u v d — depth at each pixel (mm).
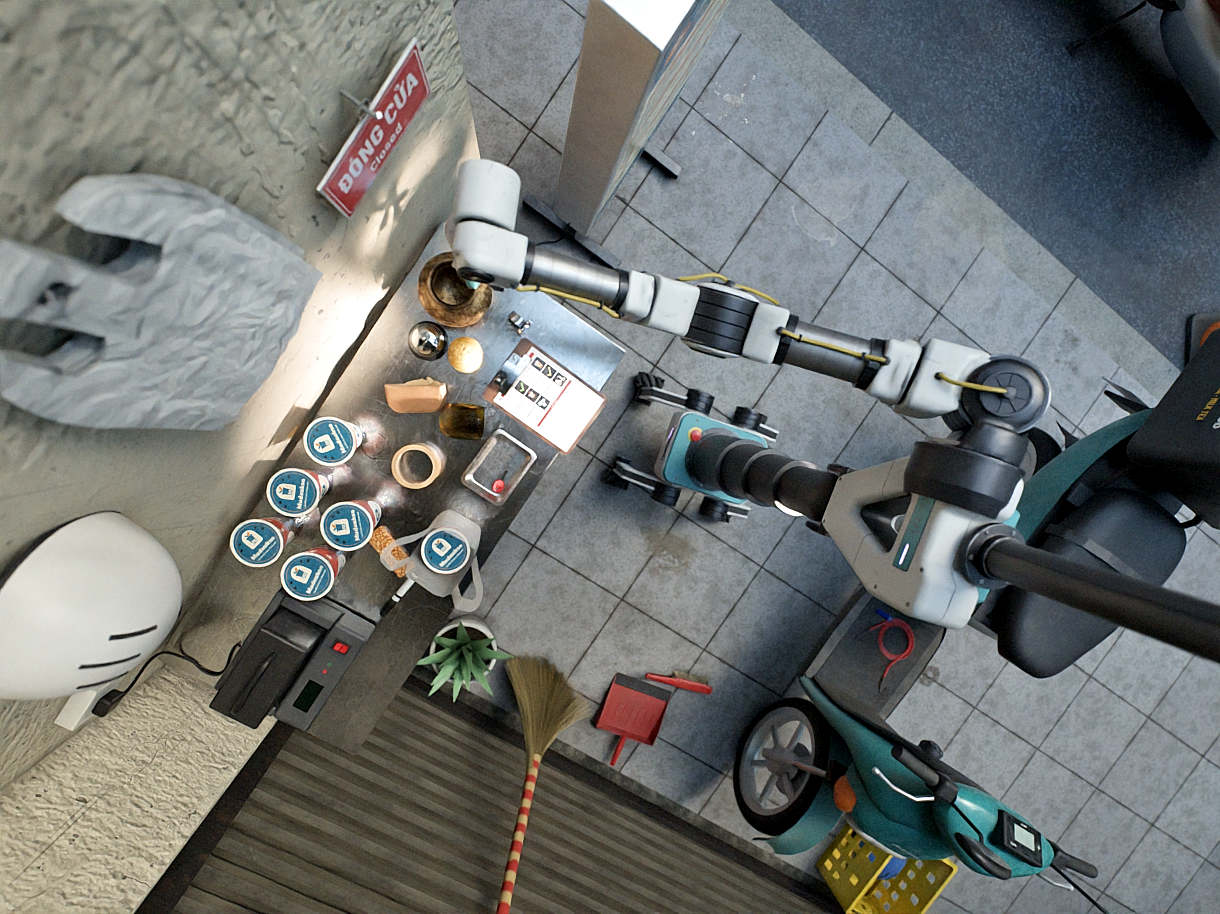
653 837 2179
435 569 1197
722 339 826
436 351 1226
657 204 2036
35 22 340
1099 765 2644
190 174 523
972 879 2634
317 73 597
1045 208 2237
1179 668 2630
